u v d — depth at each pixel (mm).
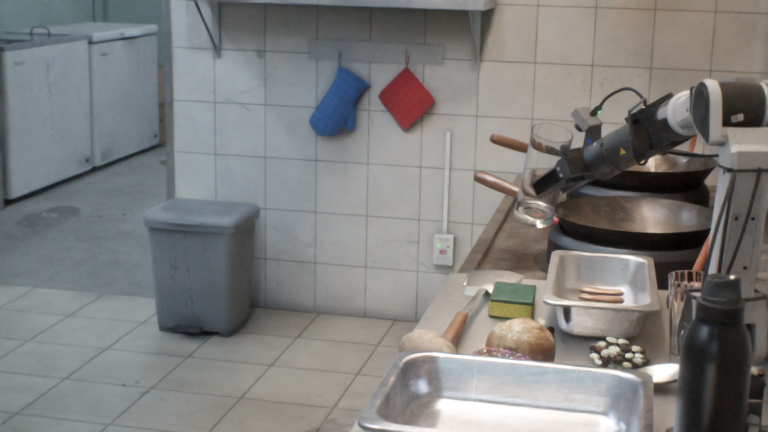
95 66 6949
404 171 4263
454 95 4158
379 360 3967
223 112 4368
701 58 3939
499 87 4115
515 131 4138
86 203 6252
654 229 2597
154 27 7725
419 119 4206
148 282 4819
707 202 2980
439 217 4273
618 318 1748
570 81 4055
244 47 4292
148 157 7640
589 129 1669
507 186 2587
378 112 4234
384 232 4333
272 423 3422
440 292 2001
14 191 6143
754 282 1359
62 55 6541
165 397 3601
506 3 4043
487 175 2608
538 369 1477
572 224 2394
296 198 4381
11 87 6037
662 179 2868
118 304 4516
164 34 4348
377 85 4212
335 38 4207
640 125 1626
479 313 1890
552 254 2019
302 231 4405
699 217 2542
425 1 3823
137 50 7502
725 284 1166
